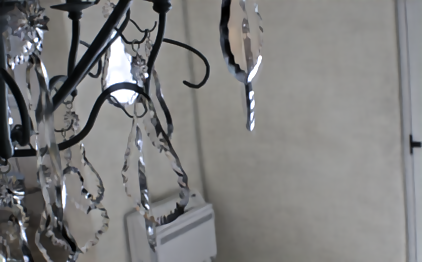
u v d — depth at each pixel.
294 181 4.109
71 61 0.937
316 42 3.829
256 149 4.222
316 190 4.033
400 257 3.803
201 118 4.422
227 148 4.351
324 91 3.865
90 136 3.709
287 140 4.077
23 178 5.229
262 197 4.272
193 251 4.123
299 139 4.027
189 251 4.092
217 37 4.214
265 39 4.018
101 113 3.769
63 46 3.584
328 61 3.811
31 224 6.475
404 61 3.605
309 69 3.891
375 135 3.739
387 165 3.734
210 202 4.527
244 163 4.298
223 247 4.544
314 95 3.908
